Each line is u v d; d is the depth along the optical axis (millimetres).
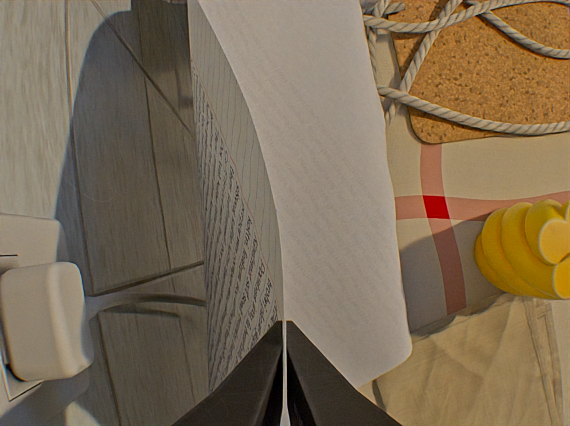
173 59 661
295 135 321
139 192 372
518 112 371
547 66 375
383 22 355
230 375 92
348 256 325
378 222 322
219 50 172
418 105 357
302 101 318
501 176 371
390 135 371
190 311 498
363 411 78
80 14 274
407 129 371
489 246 334
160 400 322
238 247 180
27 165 187
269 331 114
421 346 356
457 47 373
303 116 319
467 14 359
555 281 265
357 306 331
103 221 276
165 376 349
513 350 356
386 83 374
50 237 184
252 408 80
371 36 365
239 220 174
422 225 367
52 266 136
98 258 257
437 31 366
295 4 317
